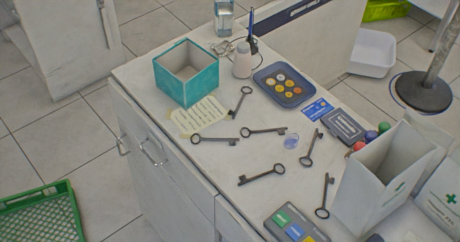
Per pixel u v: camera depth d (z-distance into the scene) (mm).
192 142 1198
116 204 2118
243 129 1239
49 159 2271
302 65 2155
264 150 1196
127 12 3035
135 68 1382
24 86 2585
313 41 2079
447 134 979
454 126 2462
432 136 1013
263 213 1078
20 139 2346
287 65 1386
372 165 1062
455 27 2236
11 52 2763
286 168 1161
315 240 1007
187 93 1231
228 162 1169
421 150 978
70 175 2214
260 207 1088
